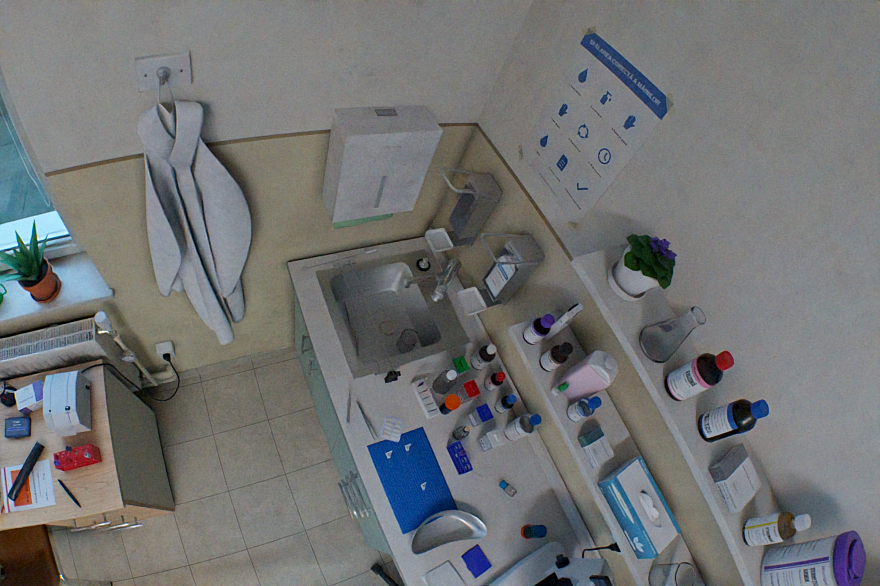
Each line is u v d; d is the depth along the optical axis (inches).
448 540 43.78
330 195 48.11
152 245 41.57
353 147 40.67
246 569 61.17
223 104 34.82
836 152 18.30
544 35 38.31
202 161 35.53
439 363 57.91
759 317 25.50
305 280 59.30
